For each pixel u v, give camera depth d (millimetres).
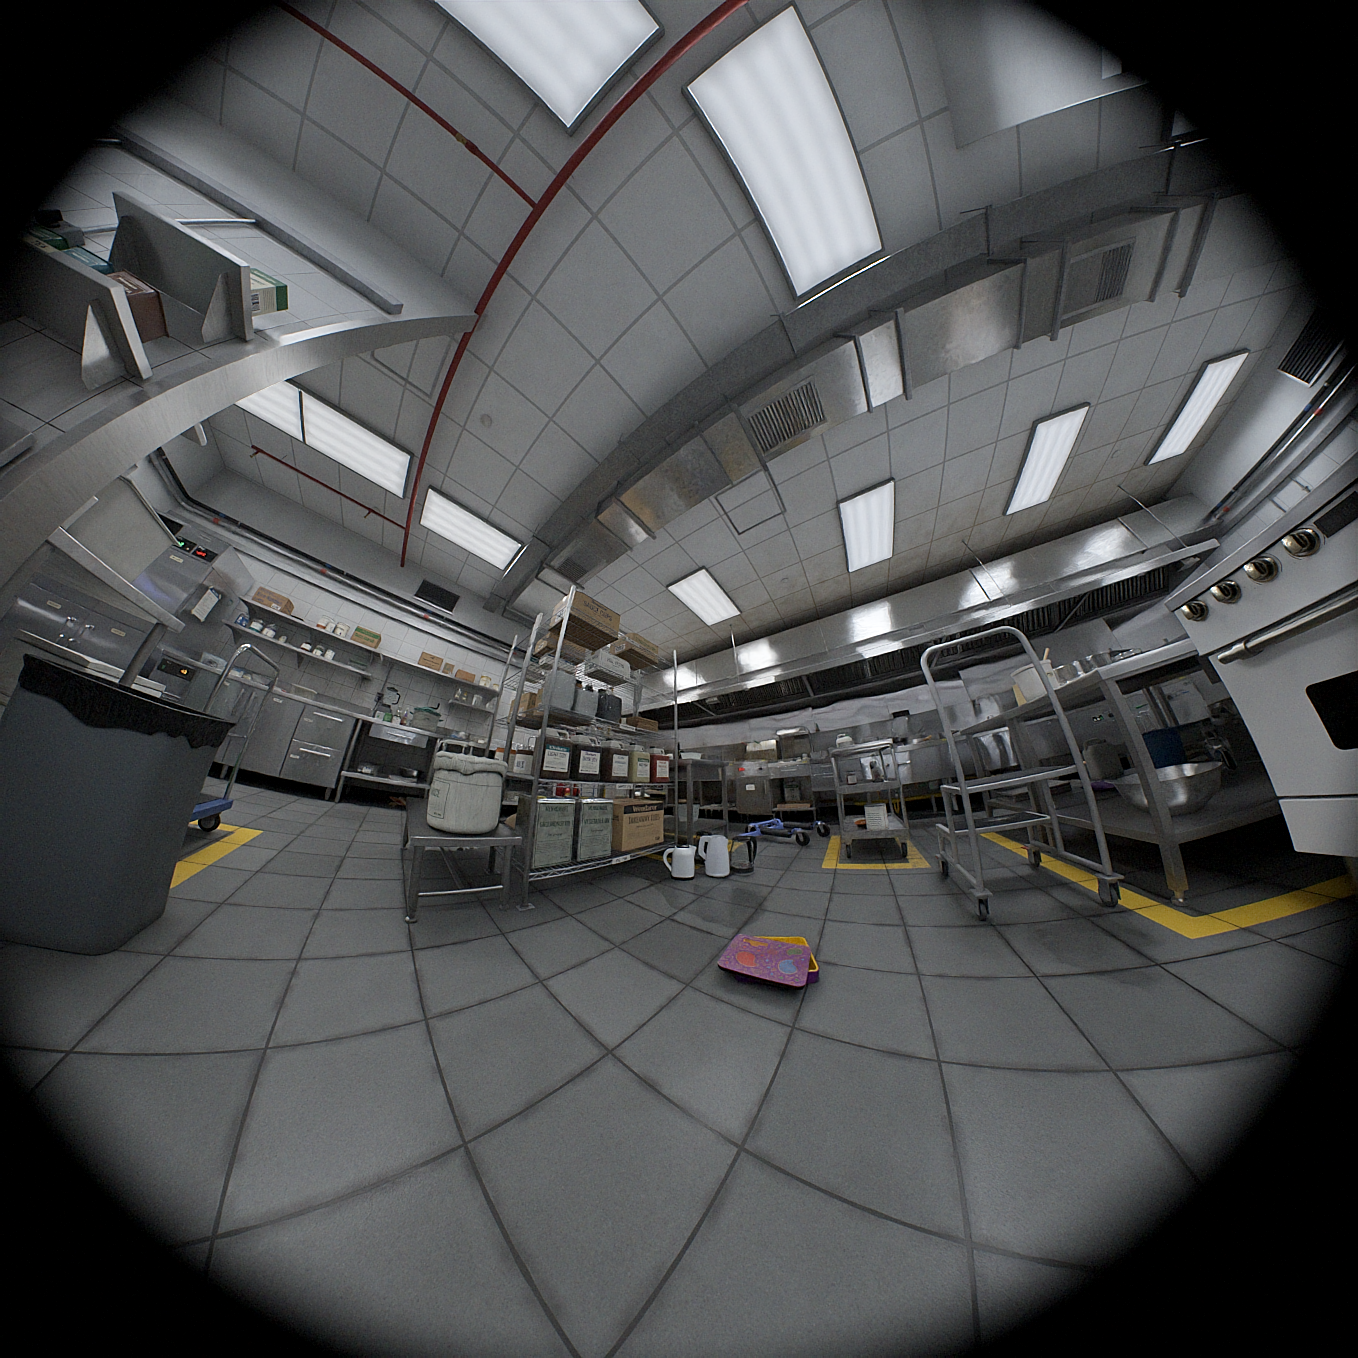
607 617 1907
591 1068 225
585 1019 342
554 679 1314
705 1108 153
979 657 2307
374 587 2450
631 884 1196
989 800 1064
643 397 1504
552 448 1847
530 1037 271
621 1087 192
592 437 1785
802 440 1455
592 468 2044
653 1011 378
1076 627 1424
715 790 3957
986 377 783
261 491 1356
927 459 1514
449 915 636
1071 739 370
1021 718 760
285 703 1267
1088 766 634
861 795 2865
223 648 1092
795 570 3098
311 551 1878
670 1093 183
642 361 1273
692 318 1014
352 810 1392
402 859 946
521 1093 156
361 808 1519
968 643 2346
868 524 2252
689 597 3669
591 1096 172
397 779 1913
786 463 1888
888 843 1376
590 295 889
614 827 1484
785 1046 249
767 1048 253
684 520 2564
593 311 975
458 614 3378
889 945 460
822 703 3715
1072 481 1000
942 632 2147
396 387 1139
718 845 1374
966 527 1980
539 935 653
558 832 1101
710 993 431
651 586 3555
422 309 558
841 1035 240
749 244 605
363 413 1216
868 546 2515
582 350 1191
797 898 912
